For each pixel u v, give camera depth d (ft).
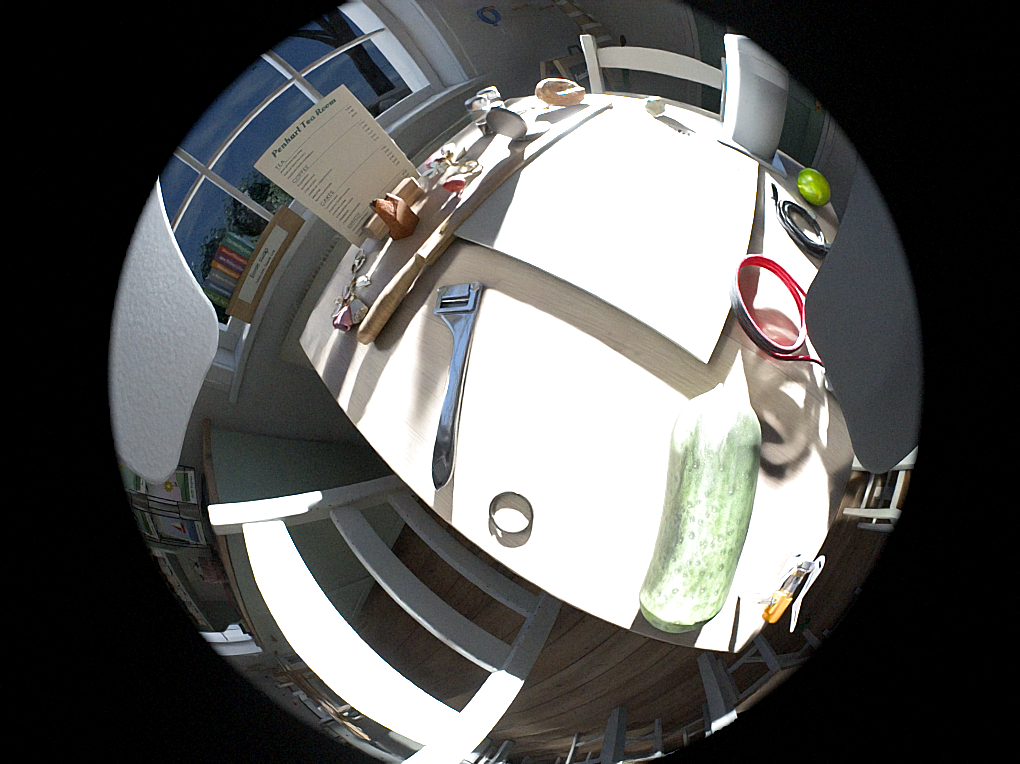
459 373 0.594
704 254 0.468
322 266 1.495
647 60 0.562
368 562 0.722
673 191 0.532
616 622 0.354
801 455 0.300
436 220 0.833
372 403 0.705
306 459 1.992
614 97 0.809
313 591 0.433
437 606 0.687
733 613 0.243
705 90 1.540
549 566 0.446
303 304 1.495
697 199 0.502
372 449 3.190
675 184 0.535
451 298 0.667
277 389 1.803
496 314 0.632
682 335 0.455
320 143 0.467
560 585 0.425
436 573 2.892
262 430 1.726
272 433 1.856
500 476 0.532
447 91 1.429
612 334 0.528
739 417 0.272
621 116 0.690
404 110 1.535
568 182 0.647
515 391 0.568
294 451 1.935
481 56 1.243
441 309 0.671
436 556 2.964
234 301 1.038
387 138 0.677
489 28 0.846
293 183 0.494
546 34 1.217
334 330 0.886
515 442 0.540
